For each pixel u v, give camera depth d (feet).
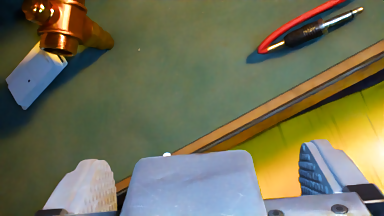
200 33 1.275
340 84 1.128
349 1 1.096
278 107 1.144
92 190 0.522
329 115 1.571
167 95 1.292
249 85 1.180
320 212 0.375
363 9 1.077
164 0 1.351
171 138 1.263
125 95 1.360
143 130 1.310
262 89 1.162
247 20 1.214
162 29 1.337
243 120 1.179
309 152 0.543
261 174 1.648
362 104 1.526
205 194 0.296
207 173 0.324
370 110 1.511
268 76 1.160
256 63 1.181
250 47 1.197
